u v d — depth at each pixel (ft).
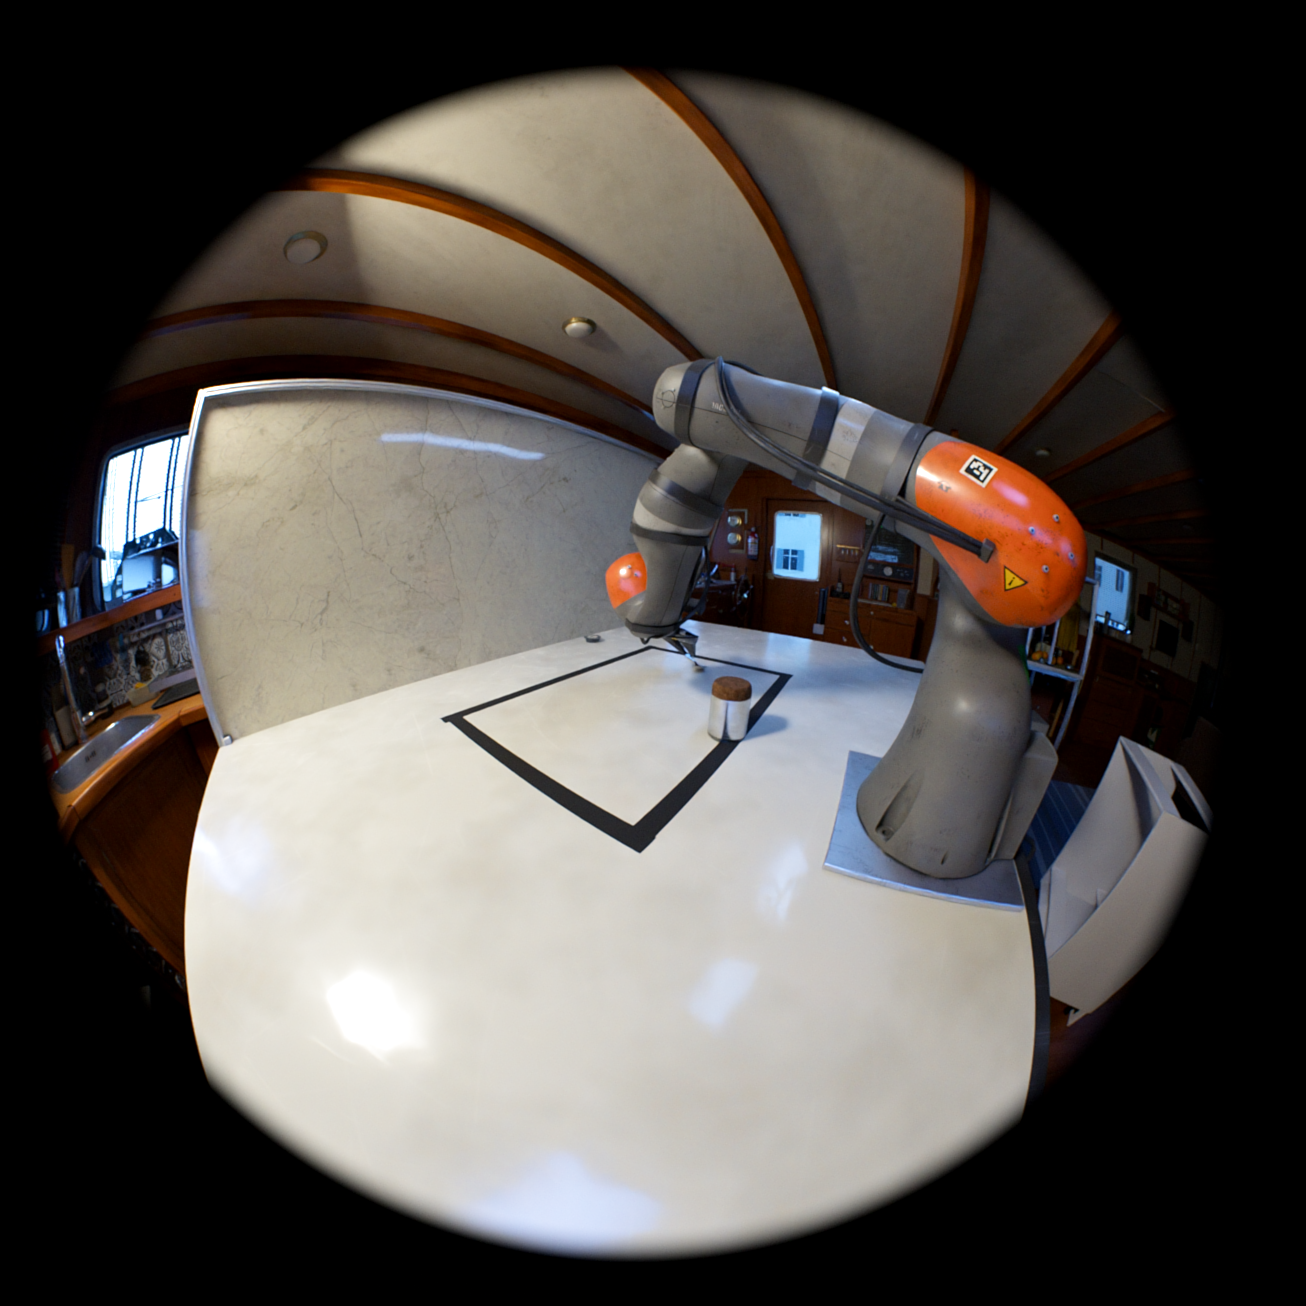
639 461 4.595
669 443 8.866
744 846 1.145
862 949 0.628
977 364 1.794
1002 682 0.718
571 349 3.894
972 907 0.590
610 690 2.676
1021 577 0.497
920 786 0.906
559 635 4.106
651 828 1.263
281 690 1.693
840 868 0.934
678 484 1.482
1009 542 0.495
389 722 1.971
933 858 0.780
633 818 1.321
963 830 0.729
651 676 3.000
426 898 0.822
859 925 0.715
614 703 2.440
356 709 2.104
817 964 0.626
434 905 0.804
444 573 2.765
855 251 1.094
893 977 0.496
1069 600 0.399
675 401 1.048
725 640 4.354
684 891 0.961
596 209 1.123
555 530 3.704
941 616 1.019
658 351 4.015
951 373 2.217
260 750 1.333
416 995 0.485
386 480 2.079
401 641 2.552
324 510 1.729
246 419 0.878
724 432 1.053
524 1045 0.430
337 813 1.081
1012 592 0.551
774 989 0.580
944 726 0.852
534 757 1.737
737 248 1.578
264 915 0.461
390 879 0.852
